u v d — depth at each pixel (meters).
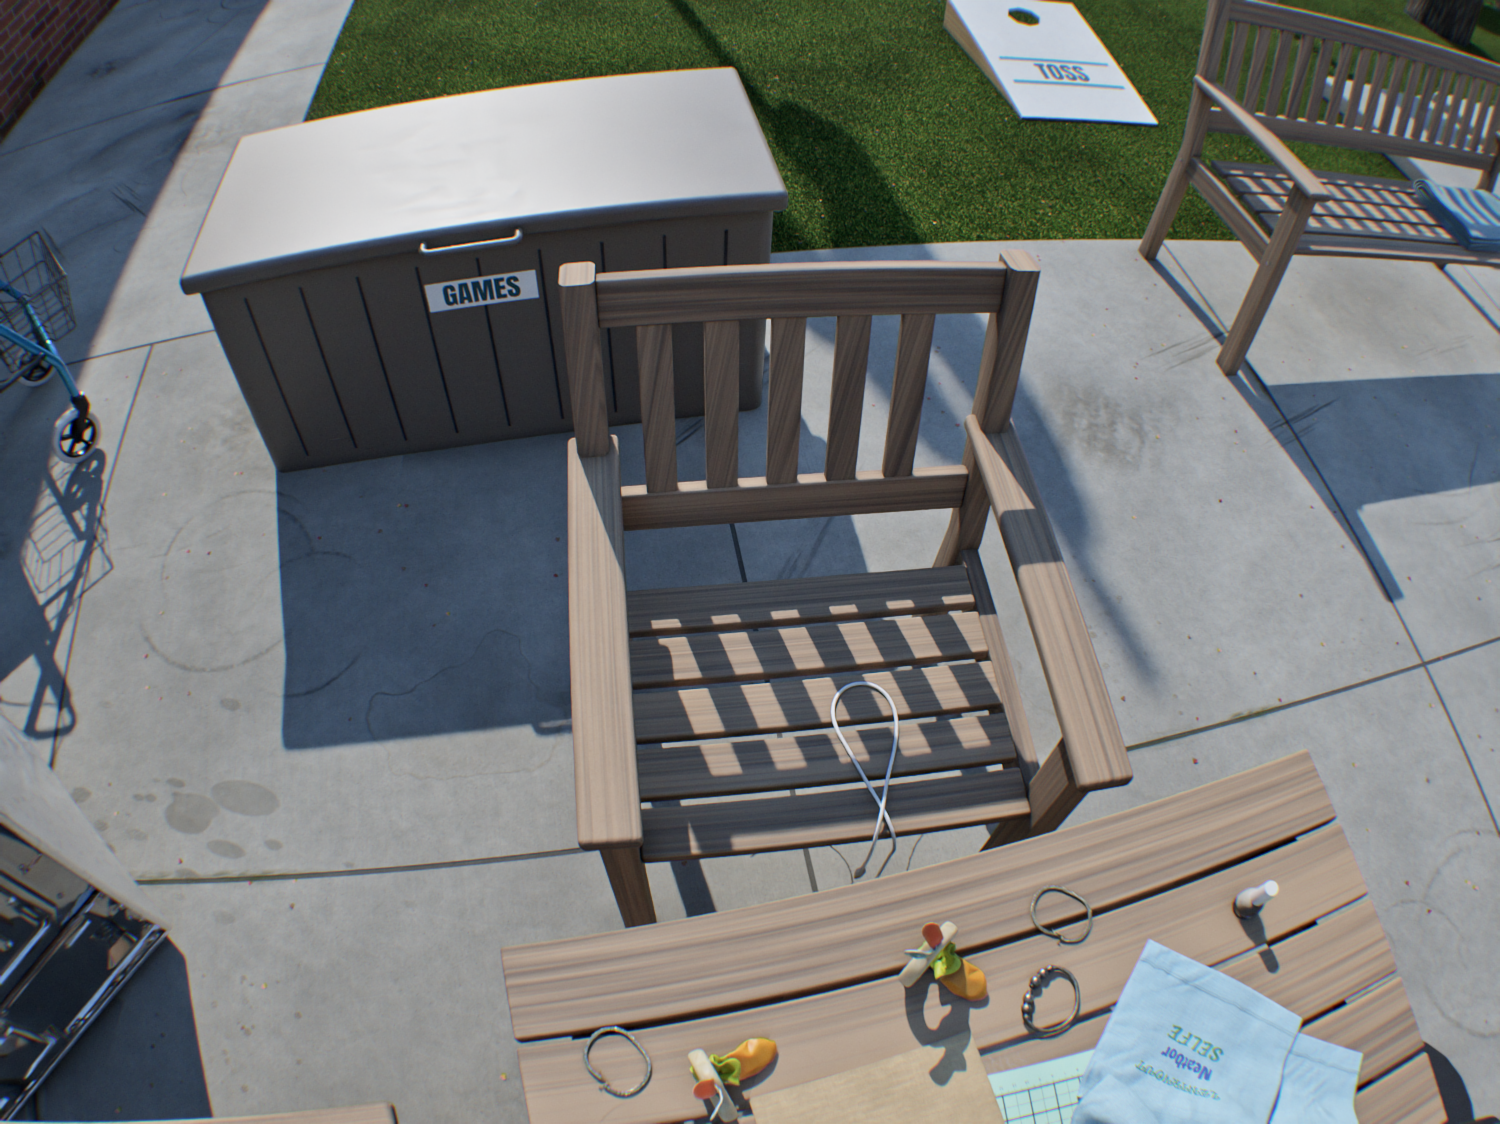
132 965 1.344
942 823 1.230
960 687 1.353
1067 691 1.118
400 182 1.775
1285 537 2.105
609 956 0.841
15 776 1.220
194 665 1.785
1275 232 2.092
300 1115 0.779
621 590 1.181
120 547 1.951
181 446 2.141
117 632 1.816
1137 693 1.846
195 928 1.461
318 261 1.654
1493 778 1.714
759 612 1.416
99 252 2.657
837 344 1.253
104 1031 1.310
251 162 1.849
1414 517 2.170
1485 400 2.496
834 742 1.297
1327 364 2.510
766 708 1.324
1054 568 1.225
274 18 3.814
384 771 1.685
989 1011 0.818
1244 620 1.959
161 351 2.351
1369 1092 0.738
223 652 1.809
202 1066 1.309
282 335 1.791
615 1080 0.770
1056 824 1.239
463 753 1.719
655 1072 0.777
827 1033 0.805
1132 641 1.920
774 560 2.008
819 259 2.618
